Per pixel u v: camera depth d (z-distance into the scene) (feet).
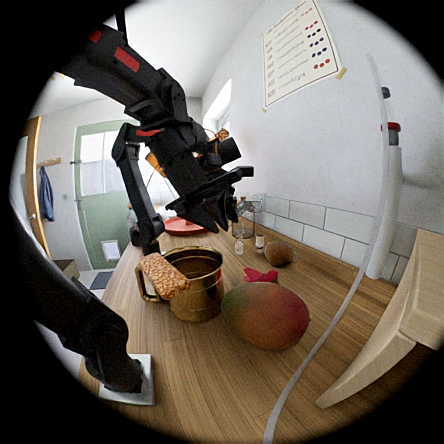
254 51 1.797
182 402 0.255
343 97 0.892
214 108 4.495
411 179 0.587
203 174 0.749
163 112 0.513
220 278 0.827
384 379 0.209
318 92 1.093
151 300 0.832
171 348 0.531
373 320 0.598
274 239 1.952
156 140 0.573
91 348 0.166
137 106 0.428
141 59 0.282
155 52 2.285
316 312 0.801
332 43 0.707
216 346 0.591
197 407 0.247
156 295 0.840
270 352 0.556
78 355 1.045
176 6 0.934
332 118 1.056
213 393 0.327
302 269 1.345
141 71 0.311
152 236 1.253
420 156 0.495
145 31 1.375
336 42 0.670
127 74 0.265
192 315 0.718
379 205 0.835
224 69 3.093
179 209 0.801
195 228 2.493
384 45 0.340
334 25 0.559
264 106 1.885
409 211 0.625
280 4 0.851
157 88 0.428
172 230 2.178
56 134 2.591
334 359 0.441
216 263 1.013
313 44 0.880
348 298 0.865
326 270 1.240
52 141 2.545
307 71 1.102
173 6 0.909
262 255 1.665
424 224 0.524
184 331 0.662
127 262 1.301
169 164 0.638
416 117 0.434
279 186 1.870
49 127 2.205
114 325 0.276
